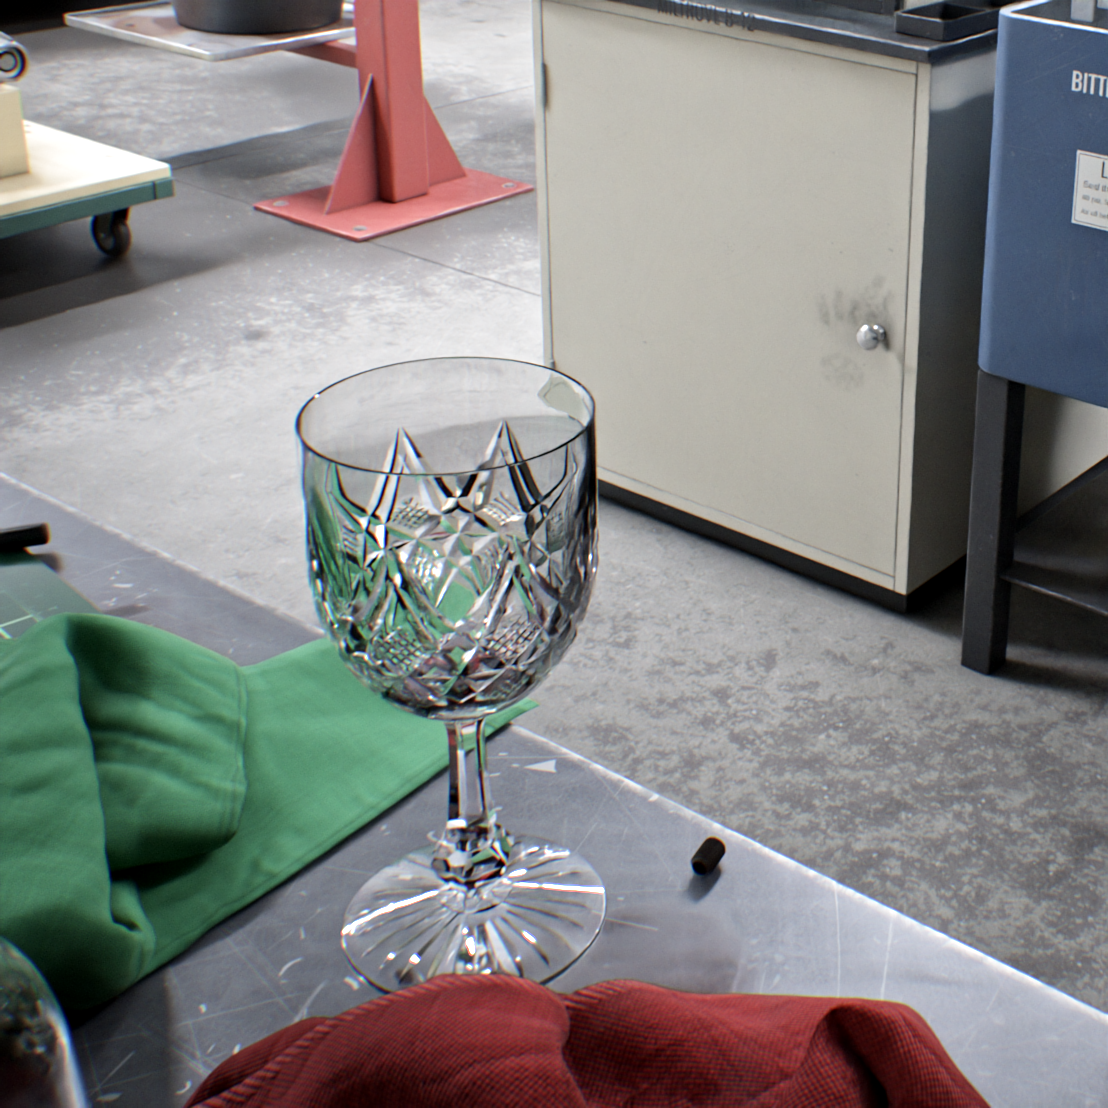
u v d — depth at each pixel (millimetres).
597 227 2491
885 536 2350
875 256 2229
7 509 768
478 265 3615
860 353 2287
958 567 2507
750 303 2369
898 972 529
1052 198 2012
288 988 511
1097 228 1990
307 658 643
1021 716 2195
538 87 2479
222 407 2923
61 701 558
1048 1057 500
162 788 557
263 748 595
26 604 692
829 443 2360
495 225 3856
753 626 2363
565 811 592
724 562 2520
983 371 2146
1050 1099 486
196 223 3775
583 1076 443
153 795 554
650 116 2377
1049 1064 497
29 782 526
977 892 1884
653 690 2210
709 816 1982
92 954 487
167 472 2697
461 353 3183
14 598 696
